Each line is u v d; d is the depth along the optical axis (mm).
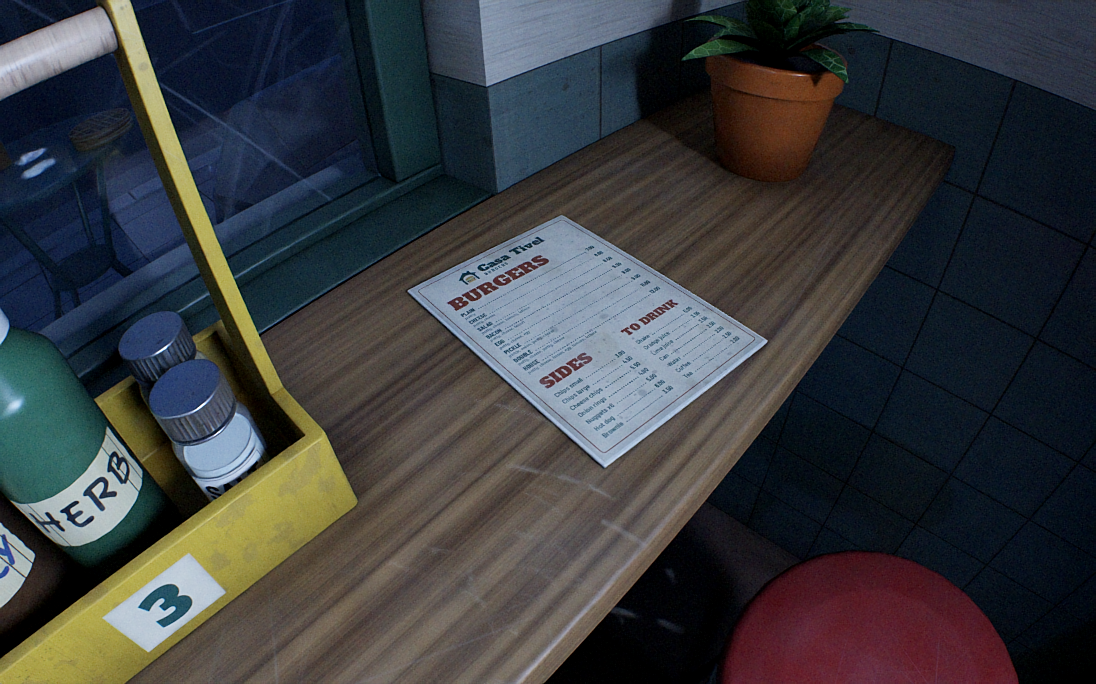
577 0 514
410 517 321
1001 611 978
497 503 328
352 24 462
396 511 324
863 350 916
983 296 732
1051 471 780
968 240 708
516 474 341
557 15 506
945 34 590
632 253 485
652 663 1158
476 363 402
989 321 743
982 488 884
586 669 1153
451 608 285
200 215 233
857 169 594
